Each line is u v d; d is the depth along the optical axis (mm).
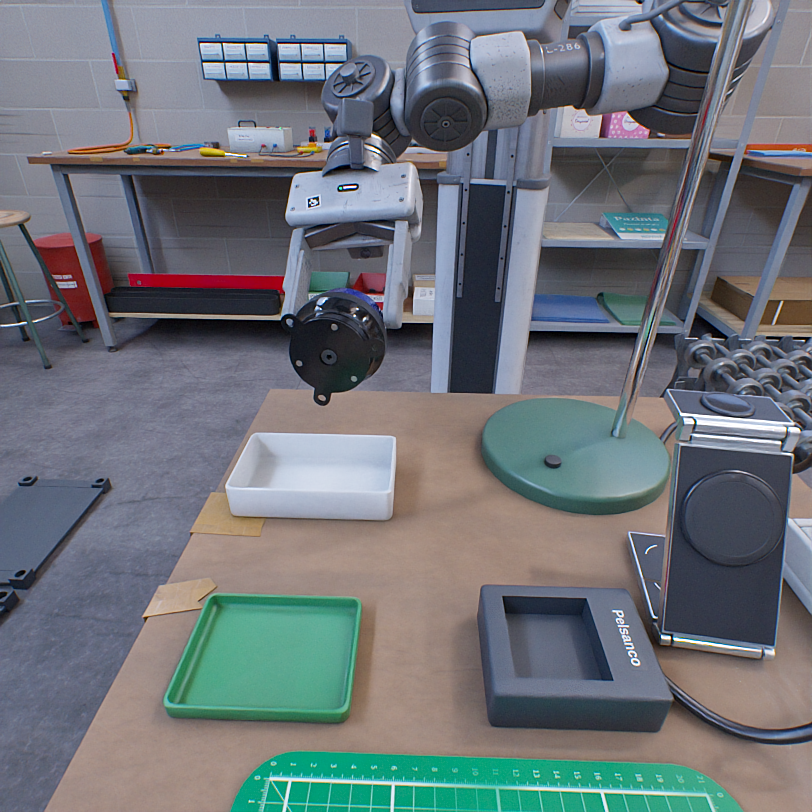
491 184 963
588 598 315
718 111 346
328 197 437
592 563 378
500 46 439
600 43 445
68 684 1072
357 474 463
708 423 307
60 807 245
